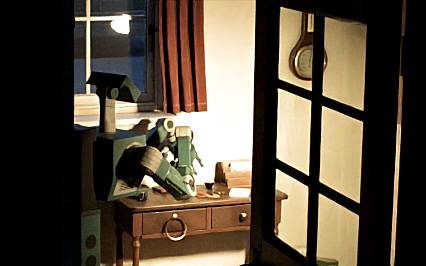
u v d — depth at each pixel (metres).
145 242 5.839
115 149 4.810
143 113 5.813
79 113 5.743
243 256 6.055
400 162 2.949
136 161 4.802
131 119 5.665
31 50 1.968
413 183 2.886
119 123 5.644
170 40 5.595
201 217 5.545
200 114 5.821
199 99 5.716
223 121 5.874
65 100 2.356
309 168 3.387
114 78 4.890
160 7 5.587
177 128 5.285
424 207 2.854
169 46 5.599
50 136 2.007
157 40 5.820
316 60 3.315
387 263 3.005
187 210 5.512
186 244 5.923
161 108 5.896
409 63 2.882
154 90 5.870
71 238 2.420
